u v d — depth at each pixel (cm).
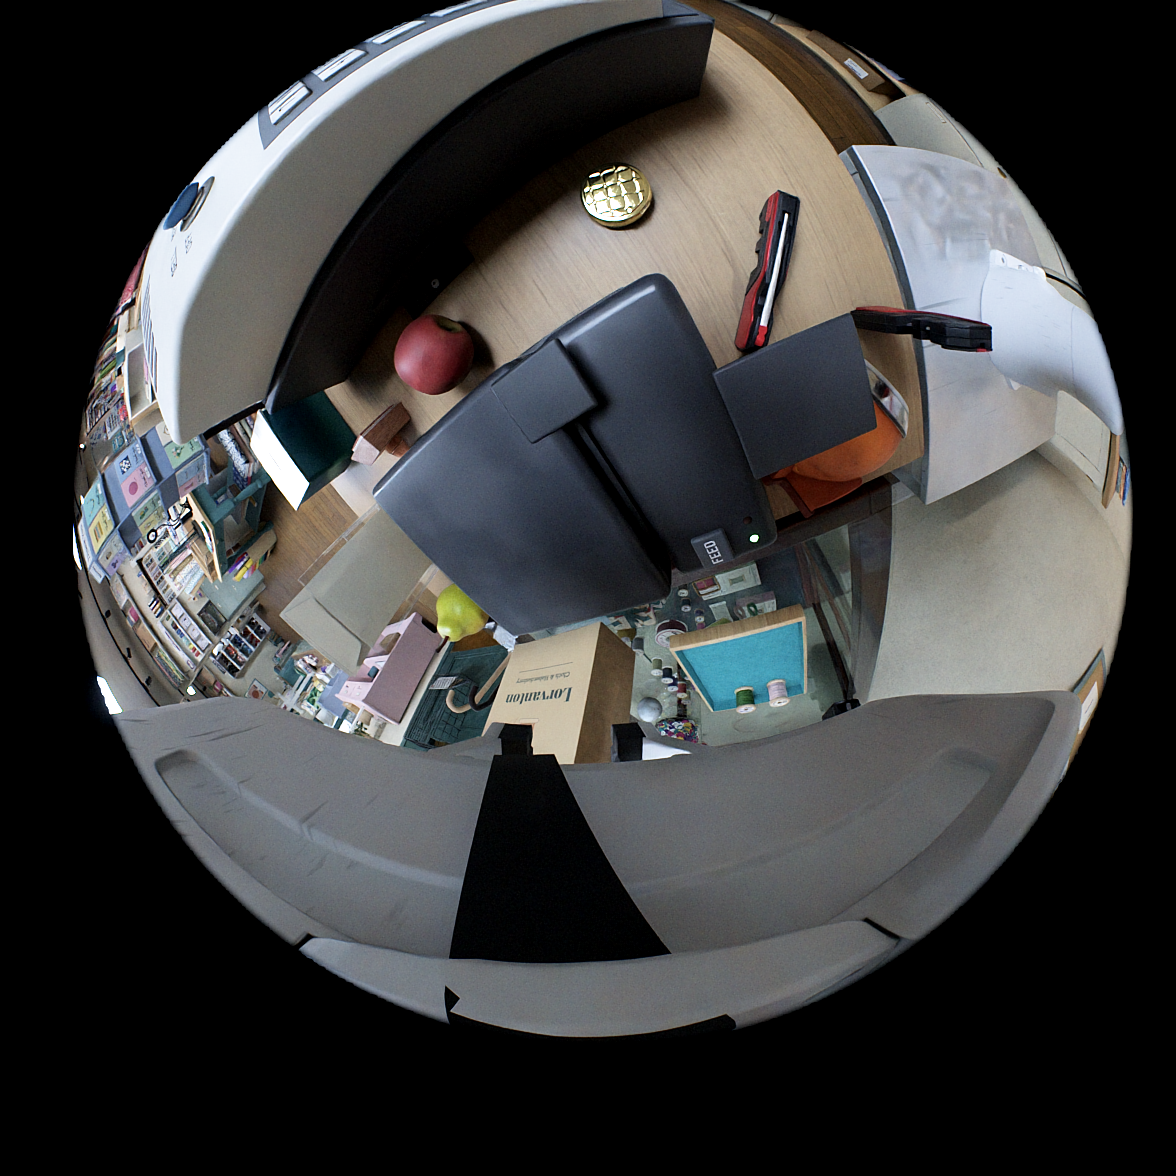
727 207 14.7
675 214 15.7
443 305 21.3
